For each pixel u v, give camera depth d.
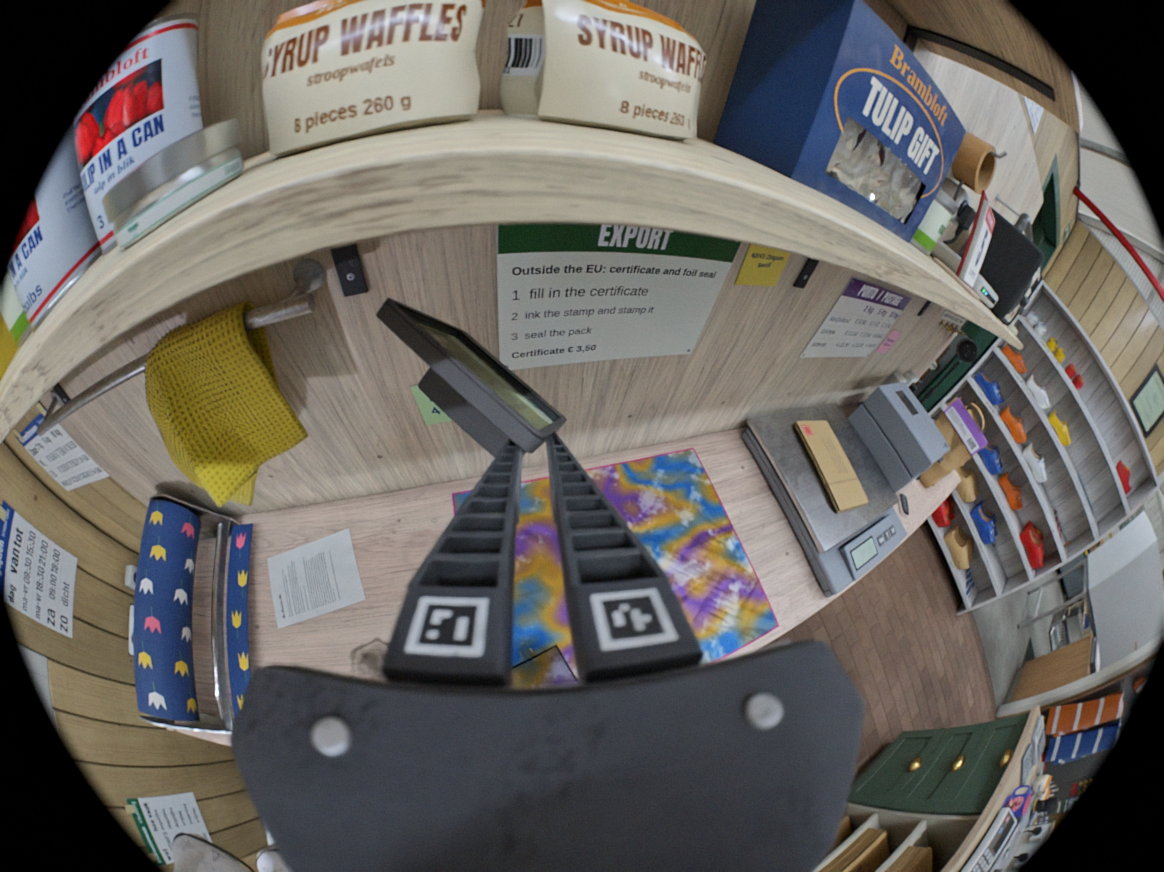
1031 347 0.914
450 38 0.061
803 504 0.574
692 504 0.611
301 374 0.296
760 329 0.478
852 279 0.425
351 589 0.425
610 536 0.094
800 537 0.583
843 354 0.616
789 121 0.137
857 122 0.127
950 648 1.234
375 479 0.493
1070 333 0.593
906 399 0.693
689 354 0.482
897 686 1.123
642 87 0.094
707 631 0.479
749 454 0.704
